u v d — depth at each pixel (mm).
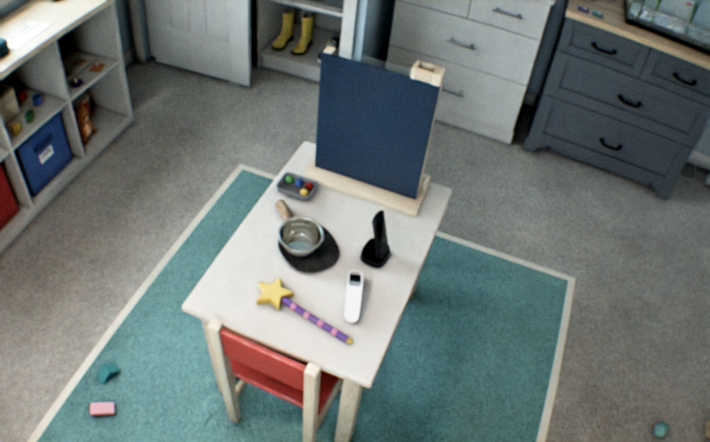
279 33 3121
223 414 1662
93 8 2053
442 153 2674
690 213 2577
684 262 2331
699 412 1791
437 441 1674
